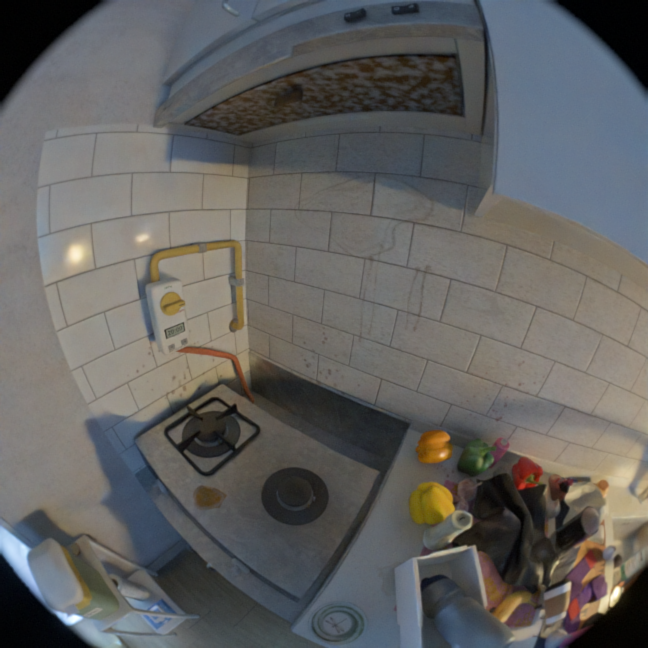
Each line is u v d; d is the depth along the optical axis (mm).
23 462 167
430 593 195
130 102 239
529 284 372
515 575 197
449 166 375
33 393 234
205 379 730
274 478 494
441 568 272
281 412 885
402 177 431
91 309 357
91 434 385
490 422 503
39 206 175
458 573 239
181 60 218
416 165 407
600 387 313
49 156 144
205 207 546
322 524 403
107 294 386
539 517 304
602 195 82
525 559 207
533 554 215
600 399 316
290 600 304
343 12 101
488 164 179
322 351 703
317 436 798
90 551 238
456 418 552
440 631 115
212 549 388
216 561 361
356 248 543
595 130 58
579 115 61
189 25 167
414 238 469
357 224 521
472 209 386
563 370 369
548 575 145
